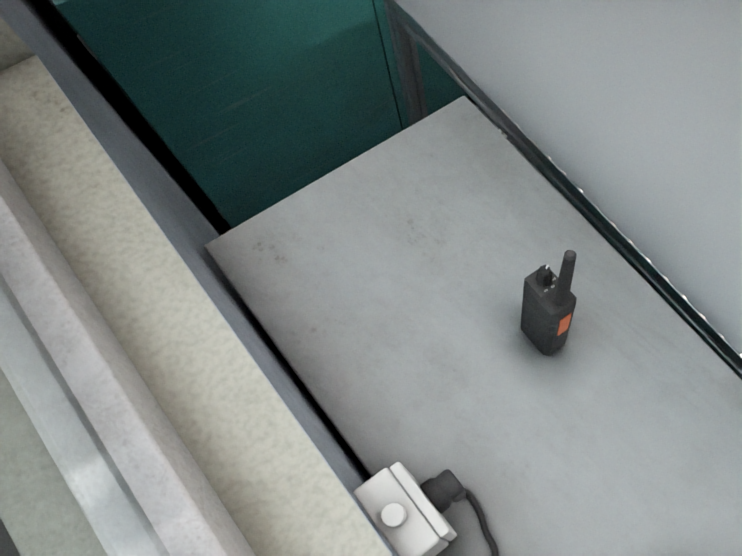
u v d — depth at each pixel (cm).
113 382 42.4
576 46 62.9
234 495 45.4
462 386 64.7
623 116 63.7
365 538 44.6
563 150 78.3
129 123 130.2
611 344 66.9
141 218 53.3
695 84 52.7
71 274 49.9
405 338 66.4
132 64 106.7
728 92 50.2
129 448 40.8
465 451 62.3
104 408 41.7
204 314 50.3
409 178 73.6
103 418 41.5
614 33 57.1
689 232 66.7
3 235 46.1
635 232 76.1
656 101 58.1
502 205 72.6
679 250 70.5
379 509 47.4
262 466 46.2
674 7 49.4
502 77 79.7
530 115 79.8
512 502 60.7
